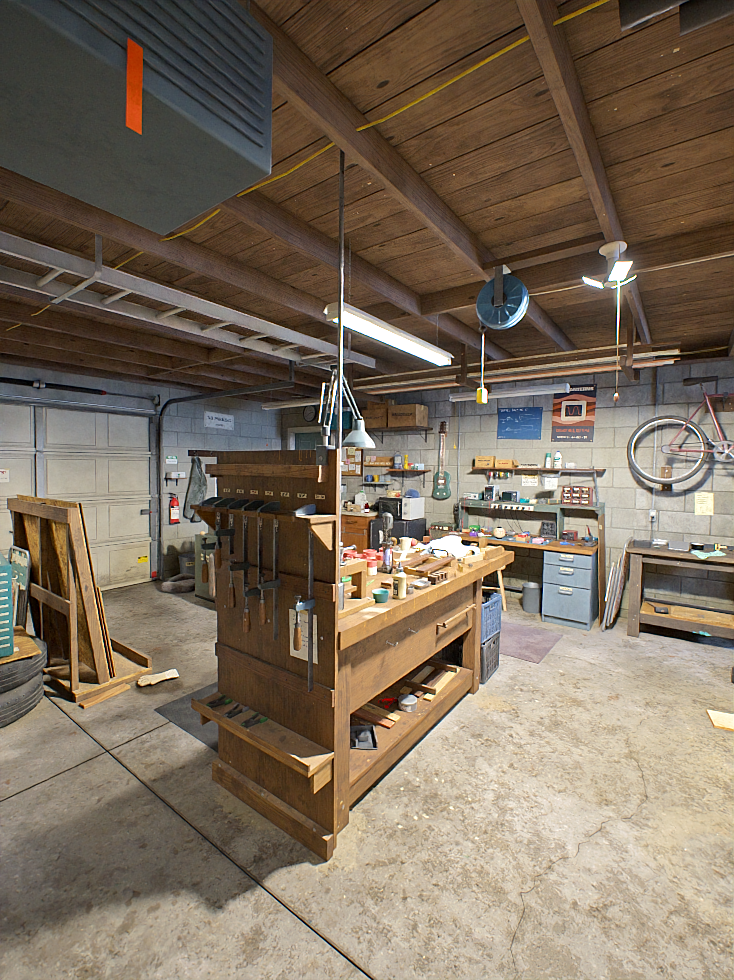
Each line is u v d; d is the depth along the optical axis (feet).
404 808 6.247
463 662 9.564
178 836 5.687
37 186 5.608
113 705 8.797
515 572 16.511
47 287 7.080
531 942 4.419
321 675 5.486
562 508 15.091
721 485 12.793
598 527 13.490
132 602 15.400
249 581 6.269
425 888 5.022
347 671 5.822
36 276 6.948
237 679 6.499
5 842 5.485
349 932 4.516
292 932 4.505
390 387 14.157
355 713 7.674
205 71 2.565
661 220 6.575
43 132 2.623
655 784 6.722
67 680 9.385
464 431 17.569
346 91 4.378
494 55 3.658
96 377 16.320
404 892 4.971
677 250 6.952
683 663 11.002
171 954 4.256
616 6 3.468
